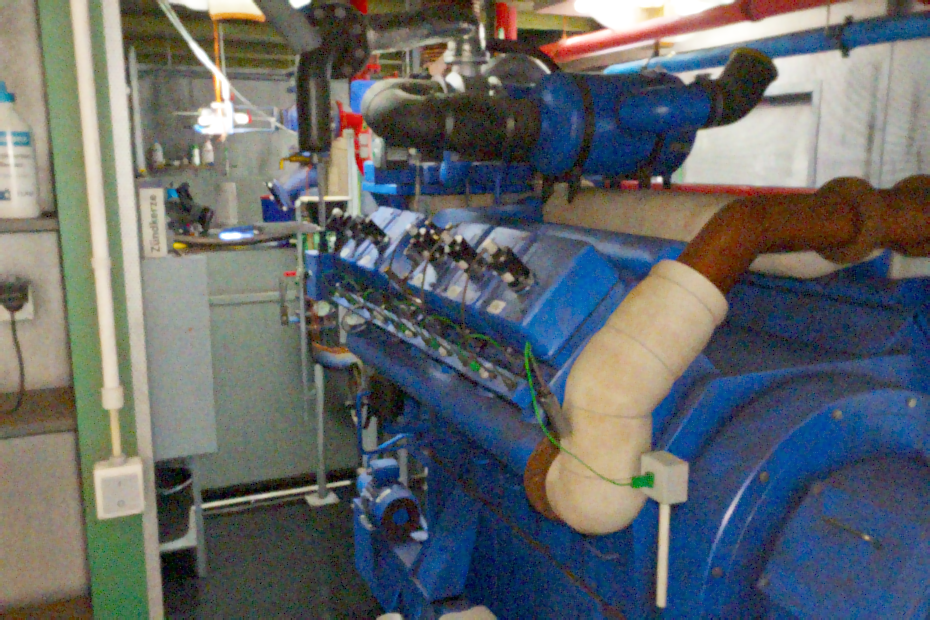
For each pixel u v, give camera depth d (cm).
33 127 176.0
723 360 206.9
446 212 289.5
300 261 414.6
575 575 219.2
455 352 191.9
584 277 173.7
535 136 265.3
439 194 311.6
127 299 127.5
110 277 124.4
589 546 202.9
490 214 266.1
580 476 152.5
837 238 166.0
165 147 767.6
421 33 262.9
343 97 824.7
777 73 266.0
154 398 133.3
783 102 394.9
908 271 193.2
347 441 471.4
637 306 153.0
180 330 133.2
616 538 199.1
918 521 159.5
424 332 220.4
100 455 129.6
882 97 340.2
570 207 270.9
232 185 549.3
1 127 154.1
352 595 353.2
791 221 159.6
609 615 203.8
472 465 274.9
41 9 117.0
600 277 175.2
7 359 181.1
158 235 165.0
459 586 270.3
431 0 337.0
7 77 172.7
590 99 261.3
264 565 379.5
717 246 155.8
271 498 453.3
